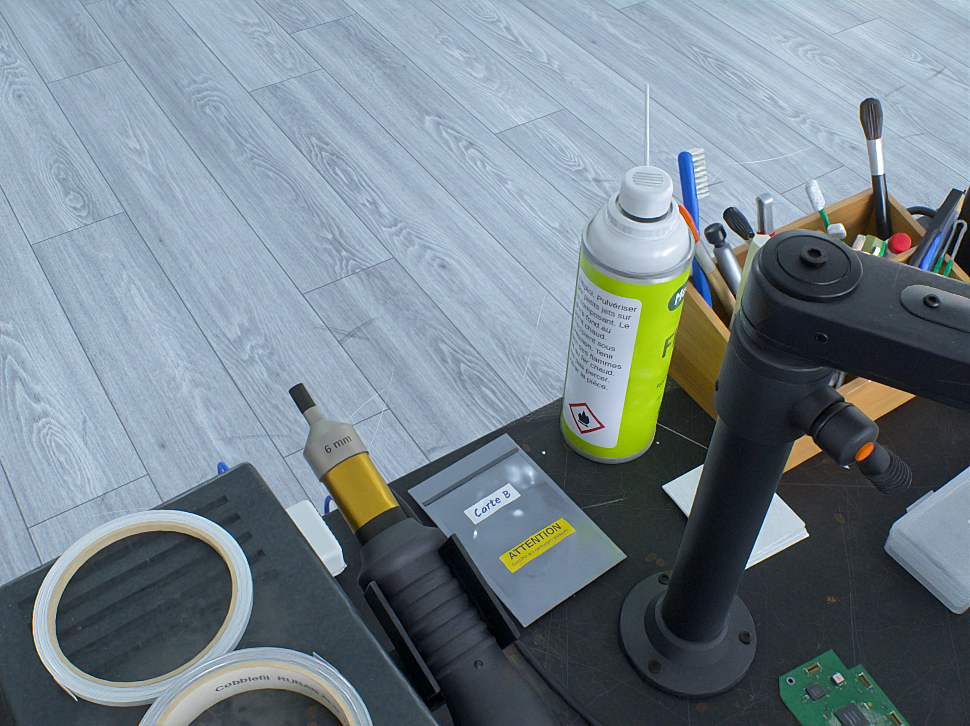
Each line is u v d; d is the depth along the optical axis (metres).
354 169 2.113
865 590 0.611
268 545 0.453
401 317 1.817
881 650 0.584
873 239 0.669
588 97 2.310
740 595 0.608
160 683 0.403
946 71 2.420
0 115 2.239
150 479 1.568
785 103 2.308
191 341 1.770
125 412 1.659
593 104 2.290
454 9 2.579
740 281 0.646
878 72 2.409
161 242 1.949
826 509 0.651
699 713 0.558
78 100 2.281
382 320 1.812
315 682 0.389
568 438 0.681
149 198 2.040
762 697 0.564
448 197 2.053
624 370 0.607
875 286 0.375
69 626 0.424
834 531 0.640
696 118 2.259
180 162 2.124
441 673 0.442
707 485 0.473
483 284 1.879
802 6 2.624
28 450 1.602
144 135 2.189
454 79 2.353
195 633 0.423
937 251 0.714
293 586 0.439
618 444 0.660
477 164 2.130
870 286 0.375
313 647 0.420
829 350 0.376
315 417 0.484
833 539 0.636
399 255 1.931
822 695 0.563
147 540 0.457
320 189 2.066
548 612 0.599
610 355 0.601
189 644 0.419
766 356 0.395
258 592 0.437
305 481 1.570
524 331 1.798
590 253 0.563
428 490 0.651
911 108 2.306
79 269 1.894
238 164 2.121
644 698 0.563
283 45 2.449
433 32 2.499
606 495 0.657
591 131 2.218
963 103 2.325
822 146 2.195
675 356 0.713
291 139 2.183
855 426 0.391
